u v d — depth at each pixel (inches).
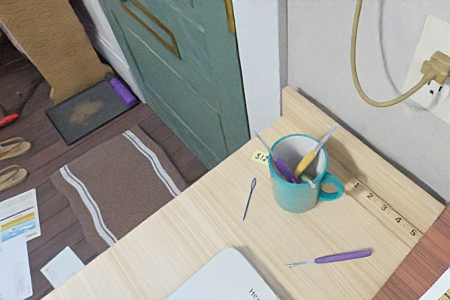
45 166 61.46
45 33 61.02
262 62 24.86
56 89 68.06
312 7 19.04
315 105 24.38
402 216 20.94
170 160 61.91
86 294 18.23
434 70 13.70
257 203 21.36
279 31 21.39
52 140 64.76
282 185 18.38
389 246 19.86
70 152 63.23
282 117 25.36
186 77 40.49
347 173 22.65
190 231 20.28
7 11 55.30
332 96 22.26
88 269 18.98
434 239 13.05
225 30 26.49
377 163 20.00
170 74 45.60
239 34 25.10
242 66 27.65
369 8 16.18
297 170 20.21
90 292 18.29
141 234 20.15
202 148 54.85
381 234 20.27
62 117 67.78
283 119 25.25
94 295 18.21
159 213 20.92
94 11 62.15
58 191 58.64
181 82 43.85
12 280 50.16
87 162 61.57
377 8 15.84
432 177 19.42
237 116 34.94
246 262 18.60
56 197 57.99
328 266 19.18
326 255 19.53
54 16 60.52
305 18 19.99
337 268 19.12
